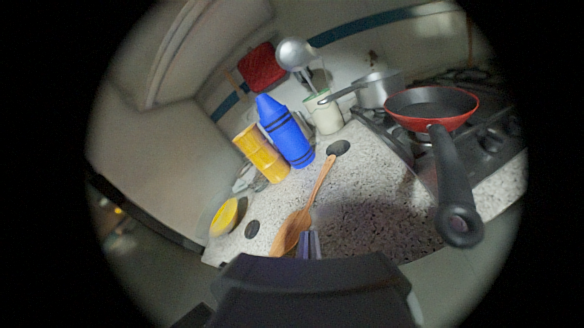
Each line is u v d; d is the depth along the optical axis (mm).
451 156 63
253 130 303
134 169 181
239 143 301
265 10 226
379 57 378
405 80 412
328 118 406
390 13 238
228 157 615
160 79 195
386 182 200
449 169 57
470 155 112
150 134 245
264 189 403
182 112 391
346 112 541
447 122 111
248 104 533
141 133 214
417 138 210
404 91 233
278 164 368
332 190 258
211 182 464
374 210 177
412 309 249
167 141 309
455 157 60
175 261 425
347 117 493
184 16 99
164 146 294
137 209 167
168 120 321
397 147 232
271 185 399
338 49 378
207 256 277
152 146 249
